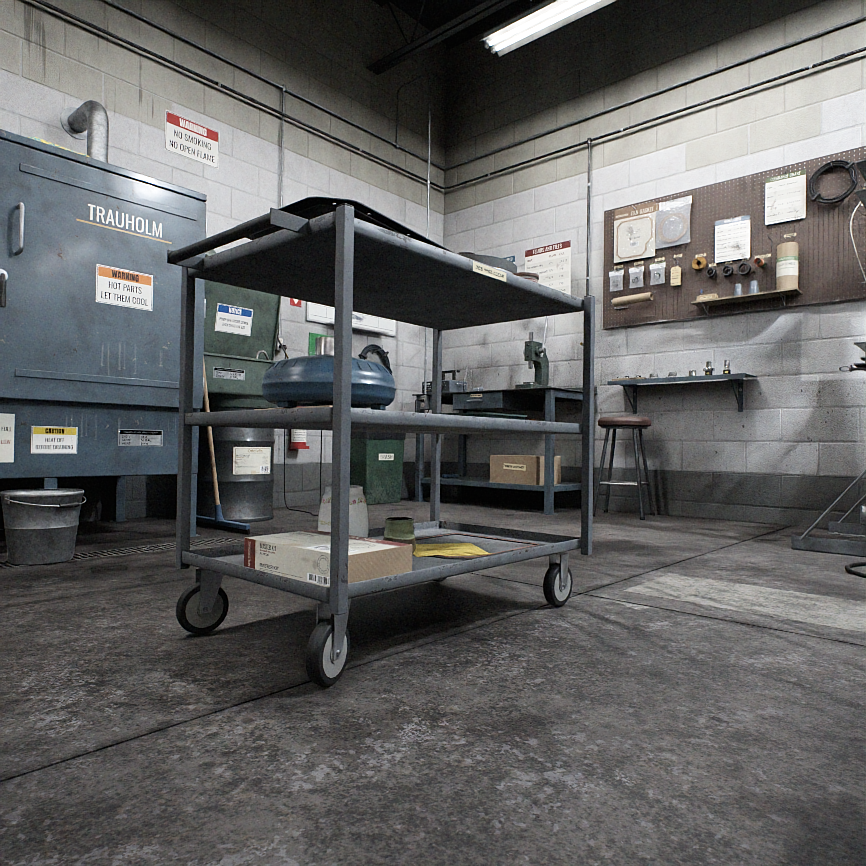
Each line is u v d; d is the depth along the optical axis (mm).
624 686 1243
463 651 1439
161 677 1253
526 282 1649
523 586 2114
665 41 4508
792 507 3921
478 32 5621
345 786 865
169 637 1508
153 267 2905
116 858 709
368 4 5169
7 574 2177
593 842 751
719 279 4203
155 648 1427
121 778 877
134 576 2176
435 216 5772
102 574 2201
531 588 2086
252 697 1161
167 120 3941
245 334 4185
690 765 937
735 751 982
